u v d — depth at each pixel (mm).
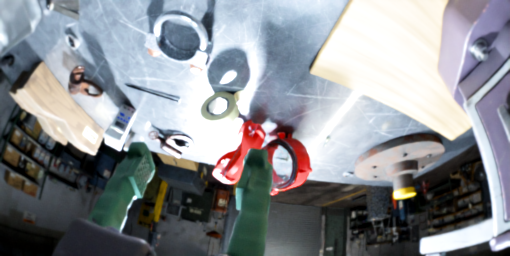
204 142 433
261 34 182
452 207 2579
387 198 2128
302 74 223
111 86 280
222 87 263
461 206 3229
